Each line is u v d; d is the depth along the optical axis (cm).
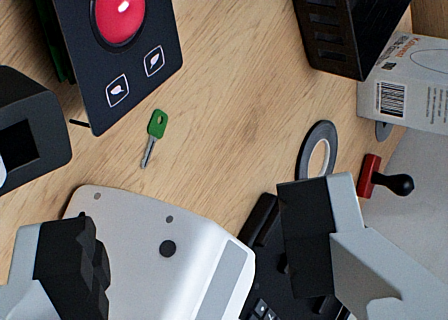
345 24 72.5
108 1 45.9
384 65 91.9
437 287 11.8
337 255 13.3
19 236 14.7
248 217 80.6
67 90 52.2
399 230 106.6
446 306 11.6
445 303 11.6
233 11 66.1
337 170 97.0
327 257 13.7
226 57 67.5
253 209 80.6
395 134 111.3
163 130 62.7
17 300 13.5
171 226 50.8
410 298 11.8
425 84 88.0
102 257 15.5
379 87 91.9
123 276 51.5
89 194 54.6
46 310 14.3
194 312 50.7
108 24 46.6
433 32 107.8
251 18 68.8
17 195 51.4
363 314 13.7
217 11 64.1
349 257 12.9
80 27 45.4
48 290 14.1
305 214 13.6
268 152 79.8
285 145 82.5
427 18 106.2
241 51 69.2
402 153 113.8
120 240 52.3
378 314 11.7
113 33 47.3
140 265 51.1
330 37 82.6
